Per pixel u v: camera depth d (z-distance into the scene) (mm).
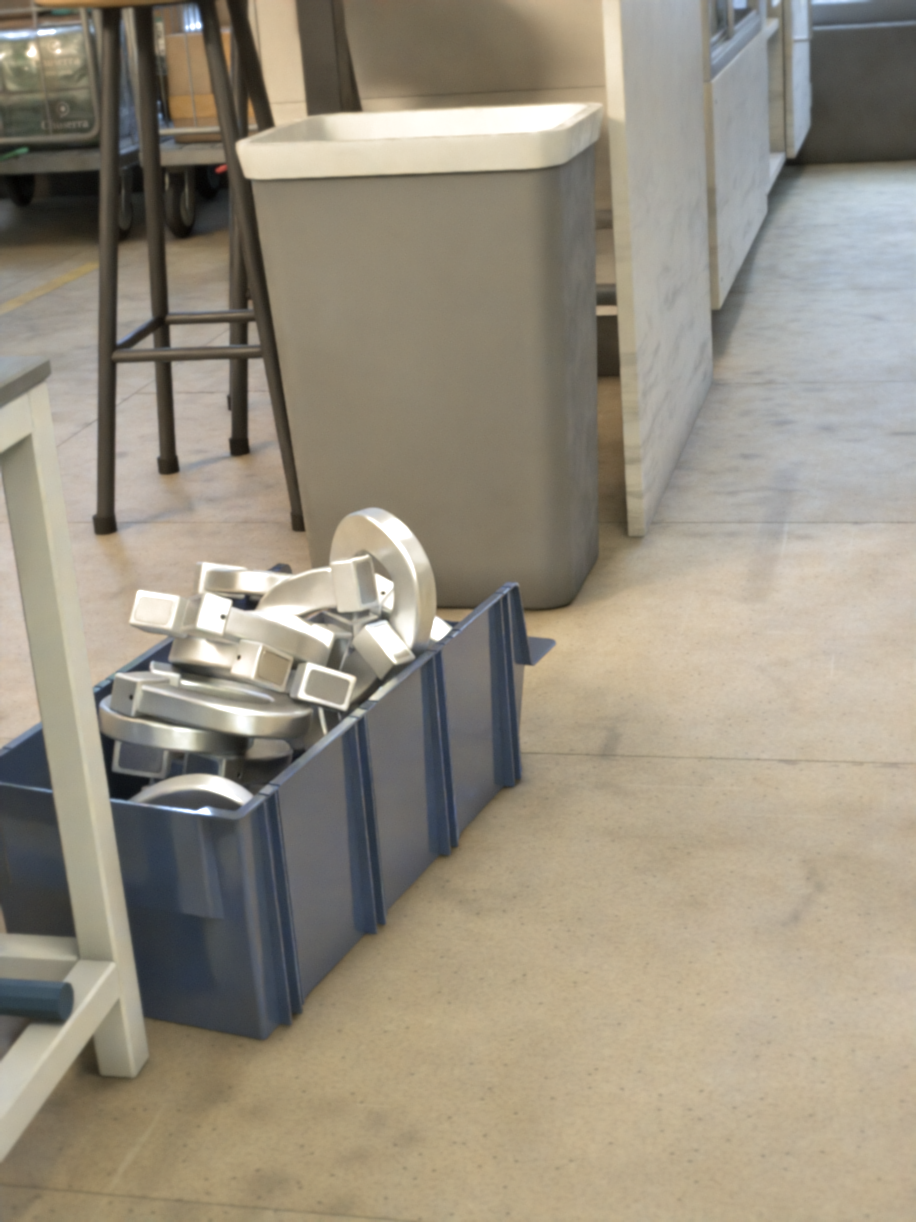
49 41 4114
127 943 1206
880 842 1438
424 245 1818
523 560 1917
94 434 2709
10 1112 1055
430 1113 1165
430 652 1410
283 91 2745
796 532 2100
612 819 1505
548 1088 1180
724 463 2356
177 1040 1260
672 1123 1138
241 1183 1115
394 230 1820
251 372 2984
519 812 1528
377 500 1932
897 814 1477
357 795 1327
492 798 1550
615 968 1302
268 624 1305
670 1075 1183
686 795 1534
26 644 1957
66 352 3219
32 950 1209
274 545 2192
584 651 1829
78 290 3728
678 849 1451
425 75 2692
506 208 1785
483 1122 1152
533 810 1529
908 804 1491
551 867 1440
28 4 4427
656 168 2182
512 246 1797
